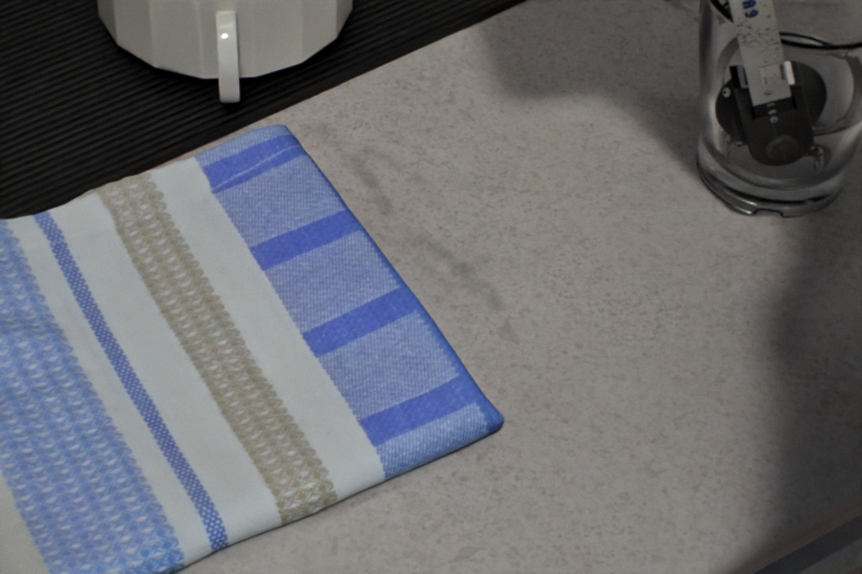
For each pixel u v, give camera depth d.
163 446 0.705
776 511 0.710
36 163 0.814
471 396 0.721
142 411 0.716
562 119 0.848
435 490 0.711
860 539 0.767
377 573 0.686
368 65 0.863
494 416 0.719
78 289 0.752
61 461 0.698
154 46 0.834
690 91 0.863
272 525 0.690
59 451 0.702
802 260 0.795
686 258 0.794
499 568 0.689
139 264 0.762
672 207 0.814
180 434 0.710
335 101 0.852
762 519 0.707
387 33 0.877
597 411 0.739
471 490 0.712
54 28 0.872
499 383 0.746
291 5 0.823
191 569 0.685
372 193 0.814
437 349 0.733
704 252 0.797
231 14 0.805
